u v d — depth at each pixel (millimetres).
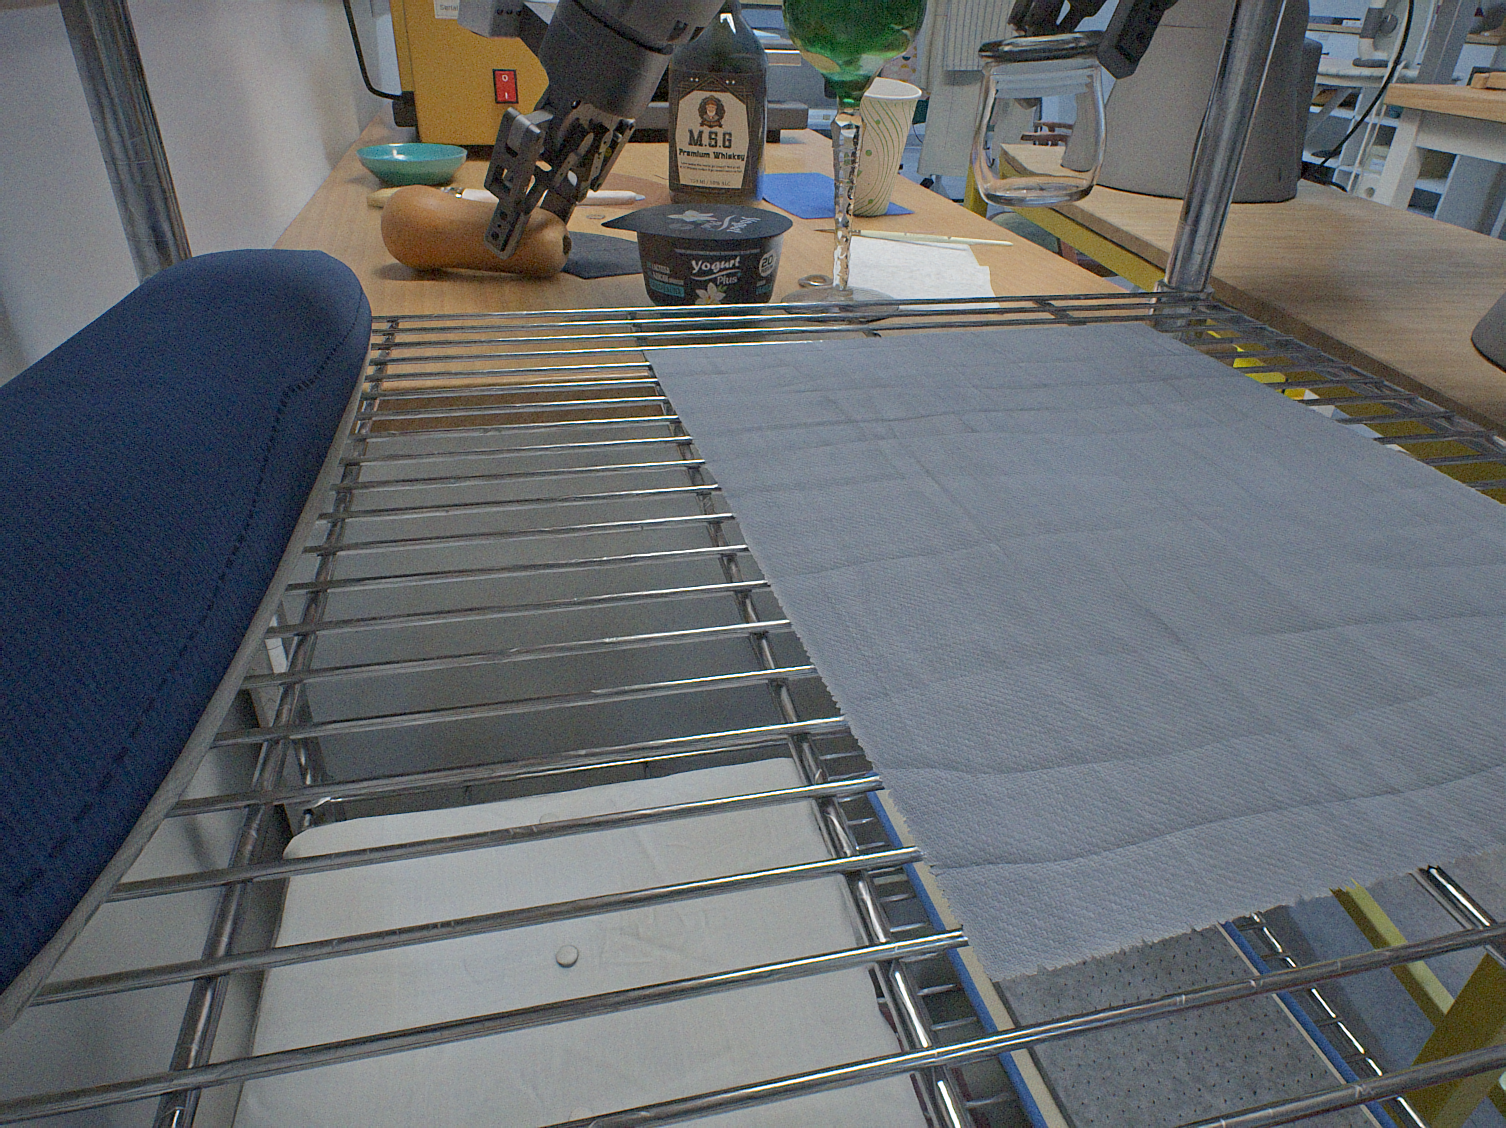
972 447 322
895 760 191
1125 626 234
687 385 361
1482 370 565
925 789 184
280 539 200
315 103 1024
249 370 222
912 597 242
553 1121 392
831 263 771
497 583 599
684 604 640
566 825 175
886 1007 687
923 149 3952
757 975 150
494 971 446
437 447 546
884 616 234
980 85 3885
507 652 219
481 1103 397
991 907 161
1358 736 202
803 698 708
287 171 869
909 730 198
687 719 692
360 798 555
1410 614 244
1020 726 201
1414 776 192
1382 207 1018
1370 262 794
